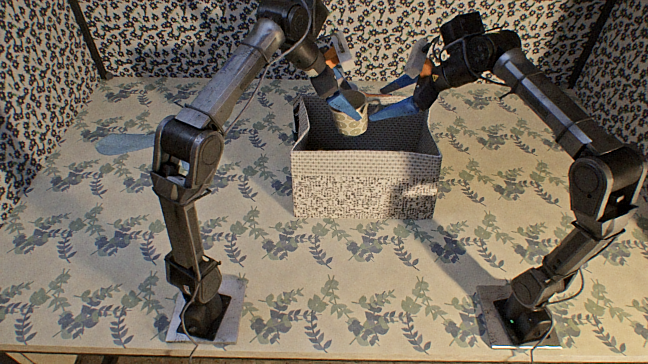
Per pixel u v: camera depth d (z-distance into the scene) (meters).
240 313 0.881
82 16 1.324
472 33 0.754
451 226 1.059
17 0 1.066
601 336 0.868
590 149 0.584
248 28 1.358
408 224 1.061
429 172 0.951
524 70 0.668
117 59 1.443
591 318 0.895
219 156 0.648
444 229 1.052
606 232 0.607
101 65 1.441
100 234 1.024
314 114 1.126
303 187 0.999
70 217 1.058
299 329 0.870
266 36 0.685
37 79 1.152
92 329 0.861
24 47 1.098
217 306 0.851
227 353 0.847
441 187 1.150
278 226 1.050
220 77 0.654
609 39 1.287
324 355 0.848
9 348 0.851
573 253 0.668
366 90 1.457
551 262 0.719
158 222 1.052
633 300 0.925
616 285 0.951
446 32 0.782
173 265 0.750
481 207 1.104
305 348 0.843
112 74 1.478
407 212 1.050
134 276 0.947
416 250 1.008
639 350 0.848
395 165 0.949
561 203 1.118
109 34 1.376
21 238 1.012
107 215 1.065
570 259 0.678
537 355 0.840
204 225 1.049
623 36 1.224
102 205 1.087
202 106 0.630
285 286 0.937
